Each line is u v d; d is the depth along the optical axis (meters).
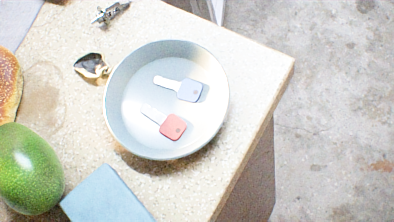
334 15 1.507
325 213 1.324
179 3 1.337
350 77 1.436
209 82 0.511
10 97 0.521
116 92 0.513
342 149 1.373
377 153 1.354
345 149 1.372
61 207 0.468
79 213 0.462
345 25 1.491
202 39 0.533
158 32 0.543
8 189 0.441
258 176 0.729
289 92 1.449
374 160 1.349
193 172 0.488
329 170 1.360
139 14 0.554
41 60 0.555
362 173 1.343
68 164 0.510
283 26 1.520
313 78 1.452
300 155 1.386
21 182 0.440
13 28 0.574
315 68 1.461
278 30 1.518
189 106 0.506
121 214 0.456
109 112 0.500
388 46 1.449
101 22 0.549
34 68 0.553
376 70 1.431
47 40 0.562
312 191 1.349
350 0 1.516
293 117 1.424
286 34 1.510
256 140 0.508
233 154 0.488
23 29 0.571
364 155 1.358
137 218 0.453
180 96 0.509
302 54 1.481
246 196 0.711
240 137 0.492
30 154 0.451
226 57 0.522
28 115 0.534
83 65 0.541
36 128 0.528
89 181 0.471
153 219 0.457
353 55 1.457
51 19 0.571
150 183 0.491
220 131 0.497
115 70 0.510
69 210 0.464
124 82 0.519
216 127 0.476
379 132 1.372
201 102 0.506
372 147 1.362
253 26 1.534
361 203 1.317
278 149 1.401
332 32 1.490
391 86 1.409
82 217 0.460
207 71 0.512
